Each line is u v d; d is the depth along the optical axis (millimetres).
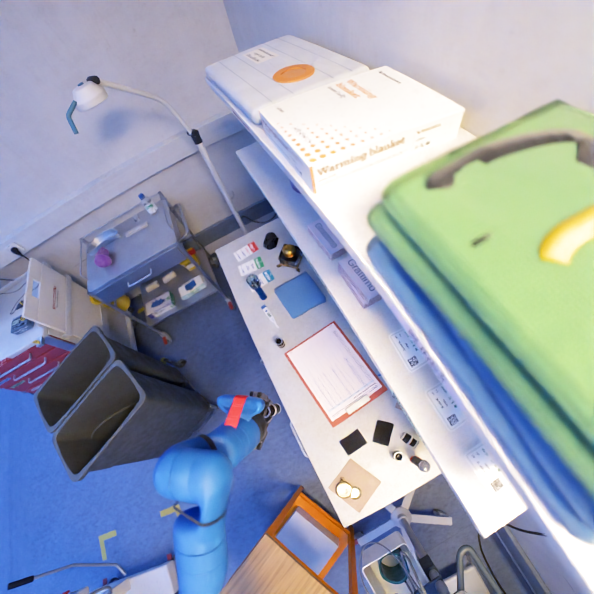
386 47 434
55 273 1460
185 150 1451
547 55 237
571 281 147
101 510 1604
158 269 1487
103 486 1680
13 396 2171
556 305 143
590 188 169
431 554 1222
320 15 536
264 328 1057
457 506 1304
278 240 1237
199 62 1165
